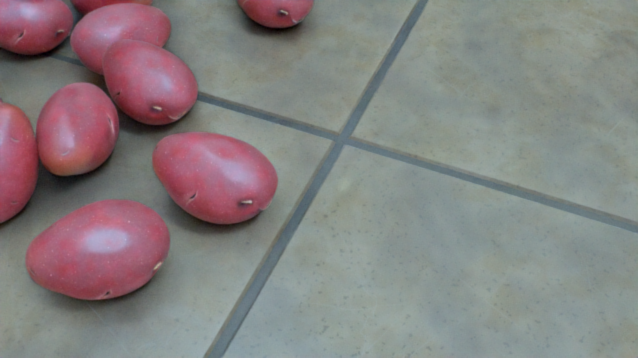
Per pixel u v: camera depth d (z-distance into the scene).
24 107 0.513
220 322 0.382
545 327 0.377
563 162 0.467
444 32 0.574
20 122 0.414
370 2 0.607
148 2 0.570
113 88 0.468
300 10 0.546
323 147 0.479
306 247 0.419
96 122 0.433
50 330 0.378
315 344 0.372
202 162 0.396
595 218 0.434
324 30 0.577
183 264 0.410
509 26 0.581
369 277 0.403
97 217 0.365
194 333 0.378
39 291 0.397
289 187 0.453
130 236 0.364
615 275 0.400
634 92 0.519
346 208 0.440
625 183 0.452
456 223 0.430
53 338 0.375
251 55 0.553
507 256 0.412
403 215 0.436
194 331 0.378
